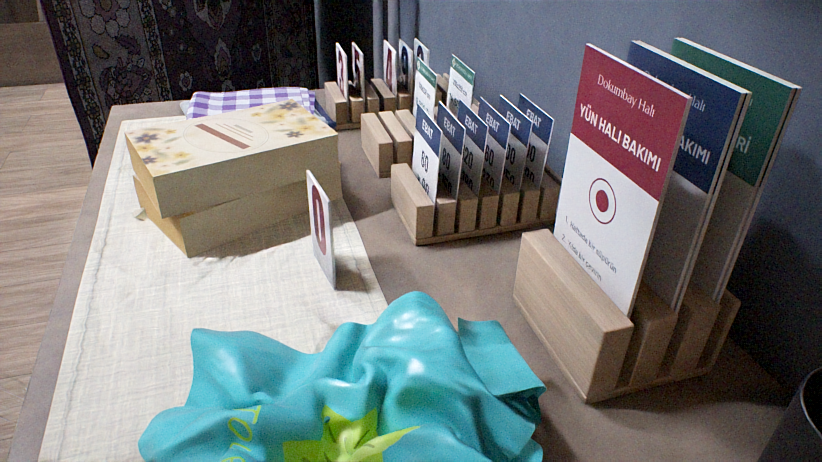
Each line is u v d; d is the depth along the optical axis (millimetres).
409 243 566
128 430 379
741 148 356
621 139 357
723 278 393
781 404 413
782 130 331
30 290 1866
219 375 383
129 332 453
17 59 3268
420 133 567
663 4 490
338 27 1887
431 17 1037
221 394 385
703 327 399
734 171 364
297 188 592
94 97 1104
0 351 1645
